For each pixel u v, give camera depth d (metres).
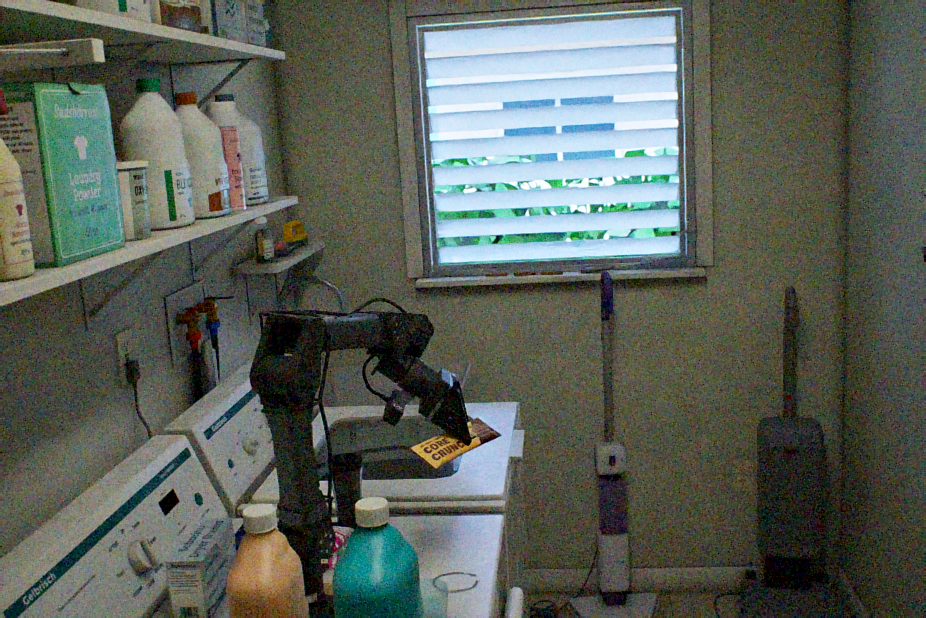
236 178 2.059
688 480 3.243
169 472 1.741
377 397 3.220
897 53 2.496
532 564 3.359
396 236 3.177
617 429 3.232
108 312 1.916
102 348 1.886
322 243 3.090
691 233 3.047
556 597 3.320
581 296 3.156
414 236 3.159
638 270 3.090
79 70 1.832
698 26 2.942
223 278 2.573
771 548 3.057
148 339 2.096
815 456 2.959
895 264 2.584
